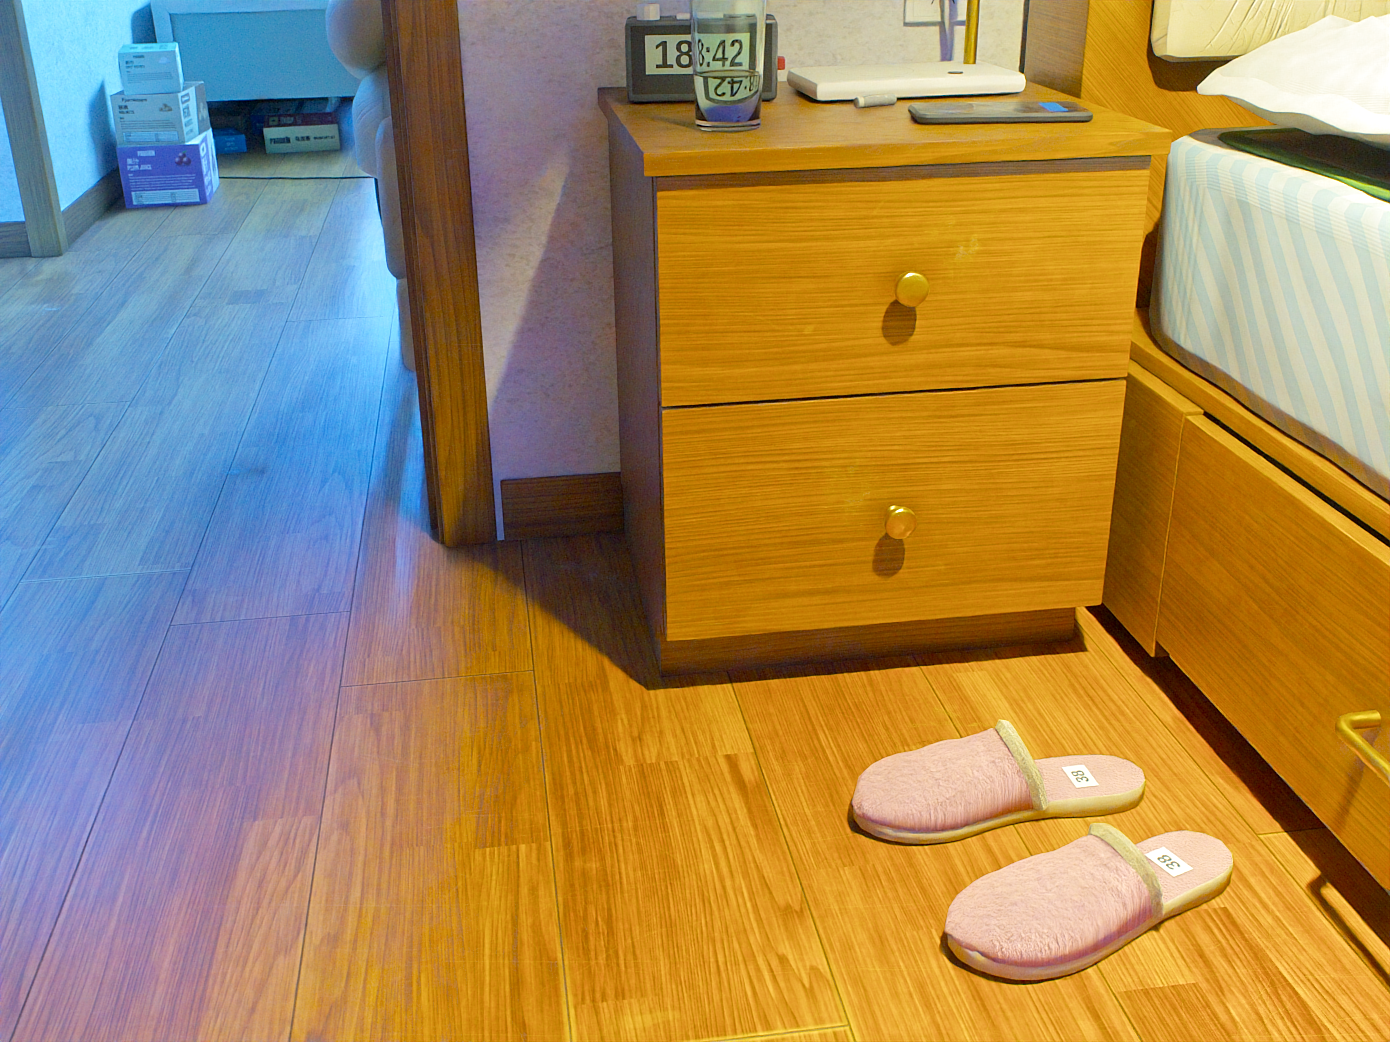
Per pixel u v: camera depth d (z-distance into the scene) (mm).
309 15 4132
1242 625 1242
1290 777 1183
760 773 1305
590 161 1611
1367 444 1082
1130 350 1461
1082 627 1548
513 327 1674
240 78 4172
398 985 1062
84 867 1196
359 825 1243
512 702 1425
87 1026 1028
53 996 1057
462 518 1745
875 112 1366
